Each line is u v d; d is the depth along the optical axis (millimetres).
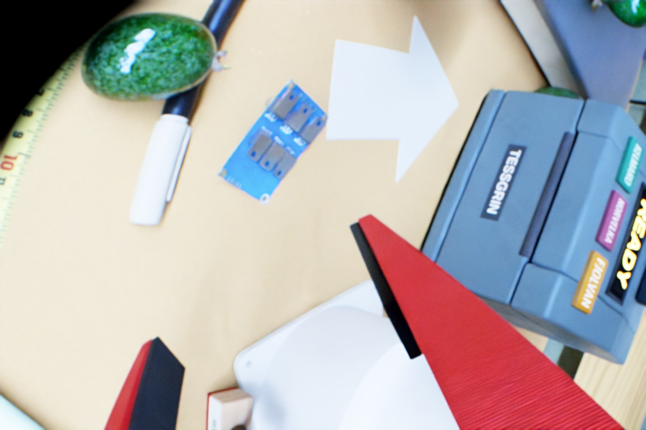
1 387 138
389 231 71
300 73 201
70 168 128
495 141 331
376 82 245
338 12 191
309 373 270
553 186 312
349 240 303
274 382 280
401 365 282
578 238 308
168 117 147
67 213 138
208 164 190
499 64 335
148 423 67
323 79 215
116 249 169
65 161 124
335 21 194
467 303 51
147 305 198
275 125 197
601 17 322
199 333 234
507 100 324
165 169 158
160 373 77
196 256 211
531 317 350
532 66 376
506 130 326
